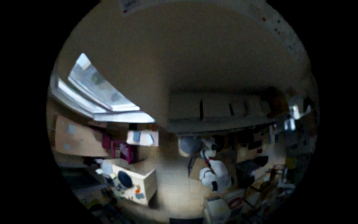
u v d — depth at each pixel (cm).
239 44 15.2
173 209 105.7
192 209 104.9
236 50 17.7
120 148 125.7
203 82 35.7
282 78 19.3
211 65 26.0
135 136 108.5
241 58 20.2
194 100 33.8
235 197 88.2
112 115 100.8
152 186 117.4
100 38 7.7
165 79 33.5
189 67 27.5
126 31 10.6
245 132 93.4
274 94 26.7
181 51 20.9
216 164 56.3
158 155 172.5
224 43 16.5
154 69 27.4
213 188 39.6
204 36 15.5
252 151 98.8
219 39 15.6
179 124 36.4
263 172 120.7
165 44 18.1
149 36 14.6
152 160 167.4
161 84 36.5
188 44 18.5
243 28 9.4
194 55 22.4
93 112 95.3
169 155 172.6
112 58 17.4
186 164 163.5
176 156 171.5
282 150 128.1
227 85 36.6
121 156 127.8
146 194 84.5
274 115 27.9
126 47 15.8
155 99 50.1
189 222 73.6
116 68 22.4
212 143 77.0
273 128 102.7
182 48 19.9
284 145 133.1
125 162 160.7
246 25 8.0
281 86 25.5
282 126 91.0
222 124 35.6
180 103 33.5
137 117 98.3
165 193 131.3
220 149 105.7
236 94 41.5
